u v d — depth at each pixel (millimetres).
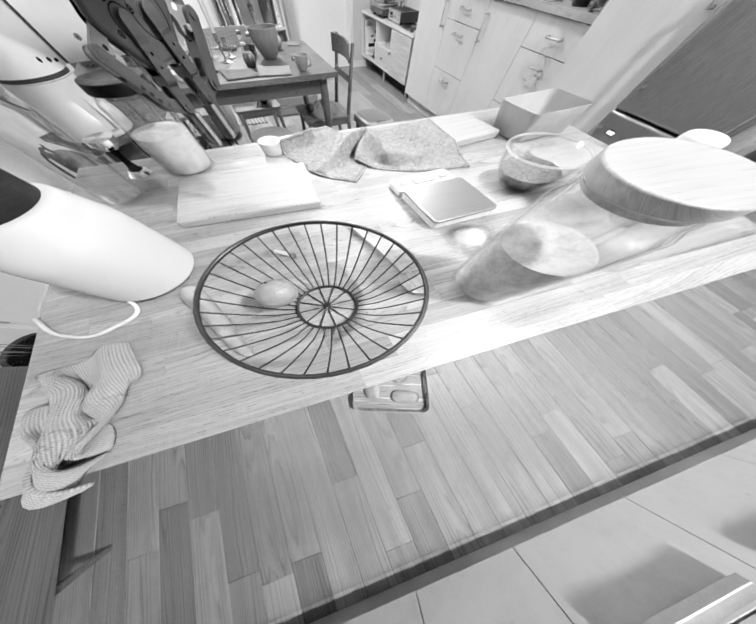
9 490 201
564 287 305
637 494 771
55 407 204
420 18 1854
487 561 694
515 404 1007
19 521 604
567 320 281
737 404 1005
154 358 259
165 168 442
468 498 849
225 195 375
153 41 175
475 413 989
